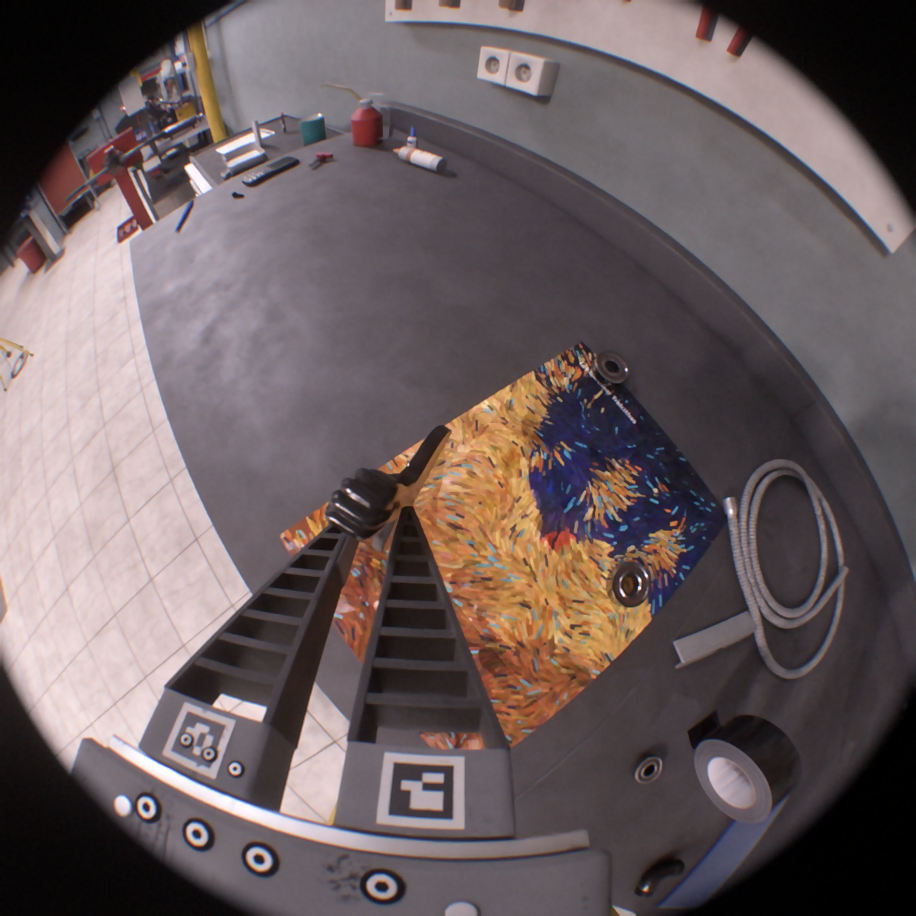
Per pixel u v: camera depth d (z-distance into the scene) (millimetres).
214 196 536
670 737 268
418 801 51
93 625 872
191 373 371
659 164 391
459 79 492
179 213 514
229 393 366
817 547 366
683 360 452
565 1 216
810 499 388
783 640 312
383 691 92
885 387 277
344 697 268
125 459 1167
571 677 292
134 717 767
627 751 263
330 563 123
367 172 573
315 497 334
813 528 376
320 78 718
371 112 557
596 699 285
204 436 343
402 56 505
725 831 201
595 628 312
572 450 379
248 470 336
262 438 350
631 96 327
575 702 283
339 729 931
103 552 1002
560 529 346
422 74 528
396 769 58
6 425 1075
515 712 276
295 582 119
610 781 249
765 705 278
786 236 309
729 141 277
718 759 231
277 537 315
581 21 238
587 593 324
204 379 369
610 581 319
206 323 401
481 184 577
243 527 314
